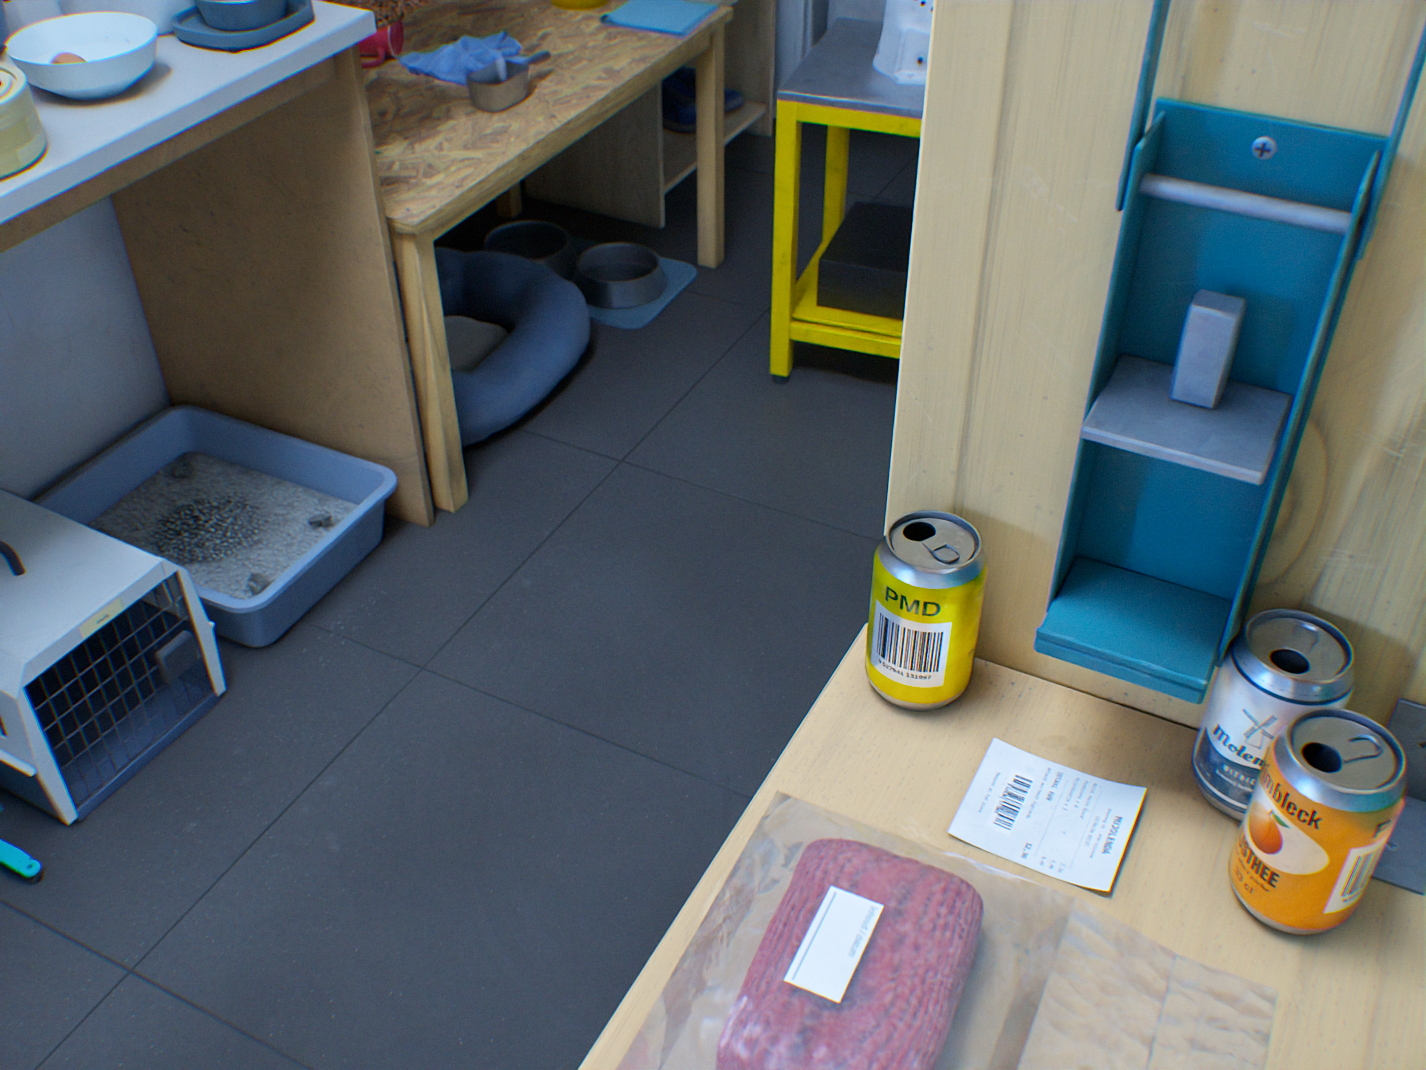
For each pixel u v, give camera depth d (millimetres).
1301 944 744
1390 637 767
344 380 2339
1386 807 682
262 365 2418
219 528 2356
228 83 1719
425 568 2376
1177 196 650
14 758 1876
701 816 1964
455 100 2488
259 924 1830
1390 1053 695
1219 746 784
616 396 2775
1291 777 693
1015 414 799
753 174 3544
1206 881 775
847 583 2341
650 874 1888
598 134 3247
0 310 2237
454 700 2138
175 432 2534
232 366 2459
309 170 2103
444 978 1767
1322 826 688
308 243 2193
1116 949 742
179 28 1801
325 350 2319
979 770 833
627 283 3012
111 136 1597
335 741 2075
